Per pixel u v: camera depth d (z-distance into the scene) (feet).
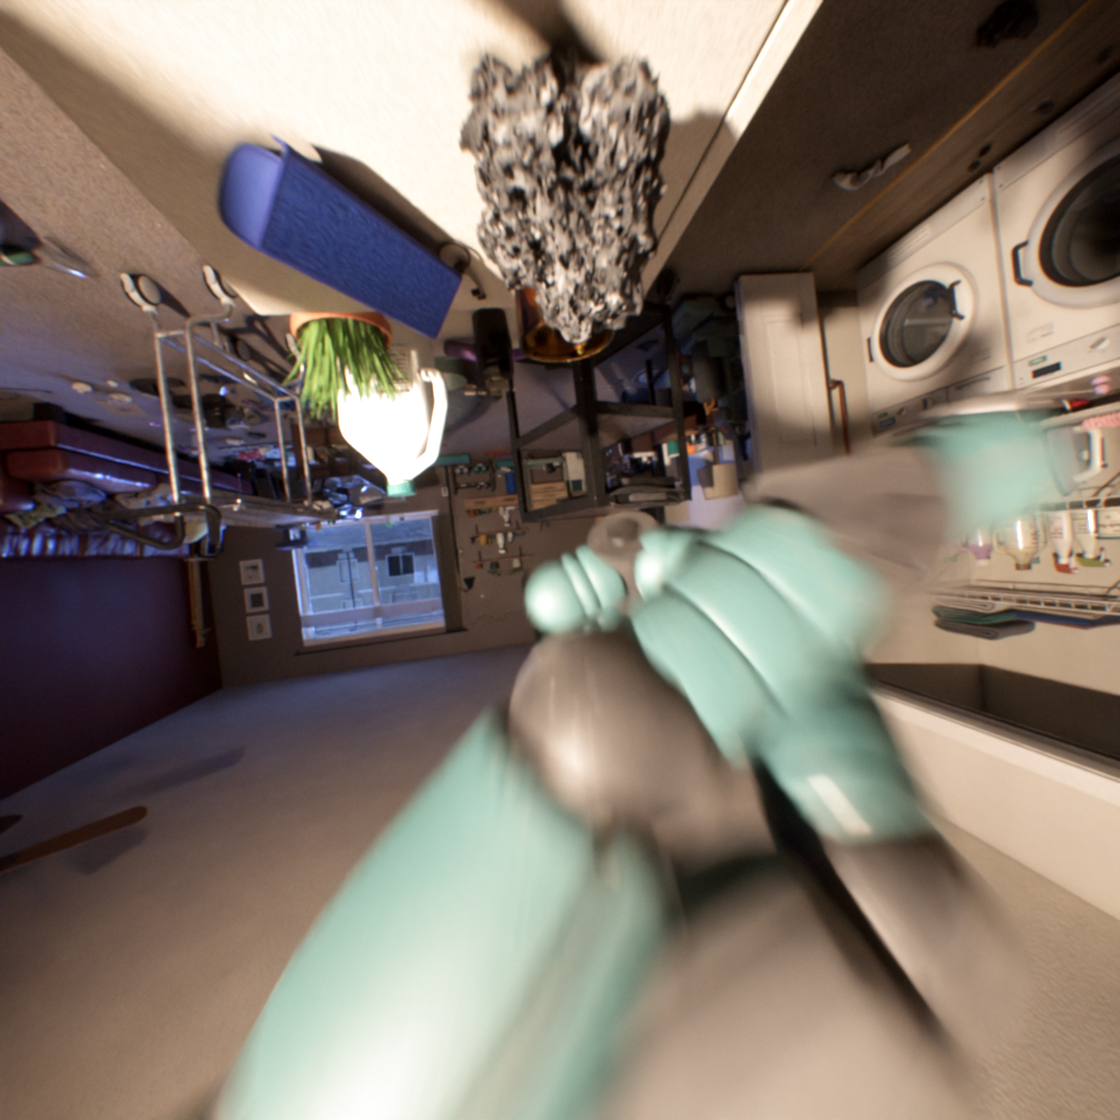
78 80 0.774
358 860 6.302
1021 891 4.592
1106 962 3.820
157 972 4.838
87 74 0.767
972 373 5.790
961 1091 3.100
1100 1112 2.917
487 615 19.417
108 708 12.550
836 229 6.232
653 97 0.694
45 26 0.696
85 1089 3.765
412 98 0.869
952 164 5.273
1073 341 4.781
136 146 0.900
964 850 5.211
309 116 0.881
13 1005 4.642
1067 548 6.089
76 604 11.959
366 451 2.258
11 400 8.448
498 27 0.768
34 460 8.567
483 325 2.225
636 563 0.231
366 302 1.146
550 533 19.899
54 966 5.080
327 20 0.731
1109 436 6.337
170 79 0.789
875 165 5.052
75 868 6.897
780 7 0.789
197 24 0.716
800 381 7.132
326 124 0.900
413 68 0.817
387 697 13.885
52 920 5.822
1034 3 3.629
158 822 7.981
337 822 7.315
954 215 5.789
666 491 6.467
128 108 0.828
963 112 4.578
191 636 16.280
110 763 11.087
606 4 0.754
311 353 1.709
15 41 0.711
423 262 1.196
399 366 2.177
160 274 5.556
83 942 5.386
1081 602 6.287
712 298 7.517
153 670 14.325
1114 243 5.279
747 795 6.748
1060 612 6.140
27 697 10.462
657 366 10.569
